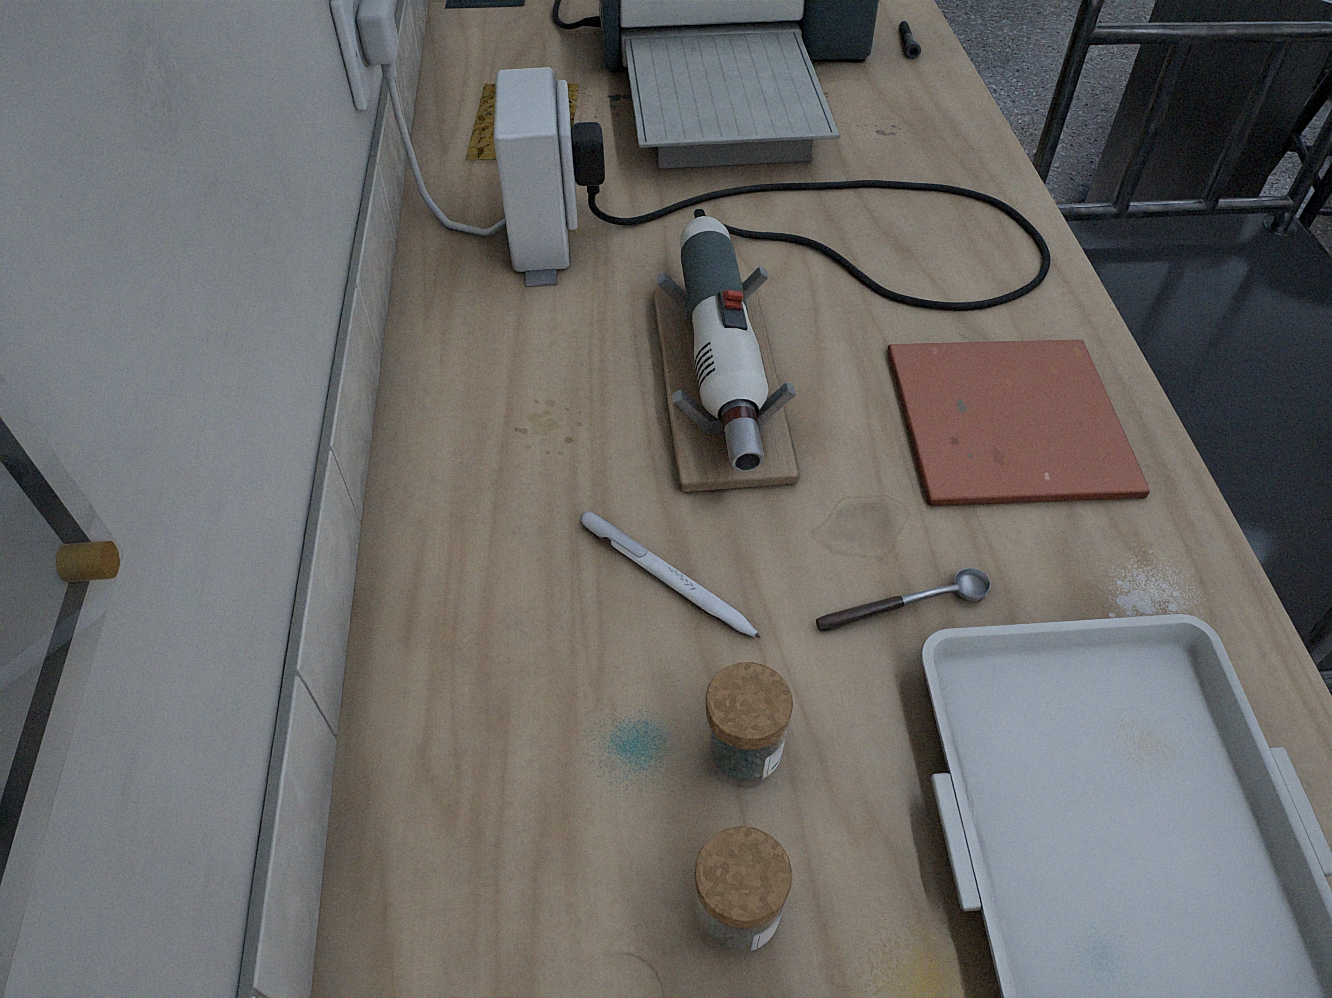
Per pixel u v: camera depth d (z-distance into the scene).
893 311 0.780
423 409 0.712
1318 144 1.719
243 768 0.431
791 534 0.643
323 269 0.626
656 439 0.694
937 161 0.913
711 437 0.680
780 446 0.675
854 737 0.555
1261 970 0.471
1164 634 0.579
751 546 0.637
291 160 0.570
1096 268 1.778
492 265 0.815
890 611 0.607
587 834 0.520
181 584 0.384
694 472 0.660
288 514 0.522
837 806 0.530
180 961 0.353
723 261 0.709
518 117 0.725
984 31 2.958
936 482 0.660
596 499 0.661
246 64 0.500
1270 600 0.611
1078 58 1.542
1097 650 0.581
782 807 0.529
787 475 0.661
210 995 0.375
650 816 0.526
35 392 0.290
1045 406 0.705
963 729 0.553
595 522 0.635
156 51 0.391
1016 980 0.469
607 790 0.535
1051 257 0.825
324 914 0.493
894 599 0.598
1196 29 1.524
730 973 0.477
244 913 0.416
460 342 0.756
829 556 0.632
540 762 0.545
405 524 0.647
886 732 0.557
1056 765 0.539
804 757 0.547
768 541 0.640
